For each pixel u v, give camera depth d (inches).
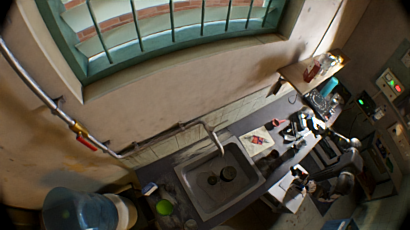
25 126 8.69
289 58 31.00
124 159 26.41
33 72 6.80
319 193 26.20
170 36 18.85
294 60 33.46
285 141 41.16
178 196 31.30
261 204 58.56
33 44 5.51
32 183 14.05
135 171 33.39
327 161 66.95
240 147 39.28
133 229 31.72
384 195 37.09
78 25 10.99
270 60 27.23
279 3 20.79
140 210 35.37
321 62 30.96
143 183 32.02
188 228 26.27
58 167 16.64
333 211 53.64
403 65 26.03
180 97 22.10
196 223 25.32
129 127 20.77
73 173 20.43
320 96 50.36
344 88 58.76
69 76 11.01
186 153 37.45
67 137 14.30
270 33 24.99
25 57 5.51
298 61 35.44
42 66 7.21
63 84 9.81
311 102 47.82
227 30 20.99
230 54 20.16
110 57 14.52
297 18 20.37
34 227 26.57
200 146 38.80
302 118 31.22
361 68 48.91
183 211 29.42
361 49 44.91
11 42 3.80
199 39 19.08
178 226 27.29
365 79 48.76
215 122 35.86
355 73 53.26
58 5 7.37
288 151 37.17
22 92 6.78
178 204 30.24
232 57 20.91
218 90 26.19
